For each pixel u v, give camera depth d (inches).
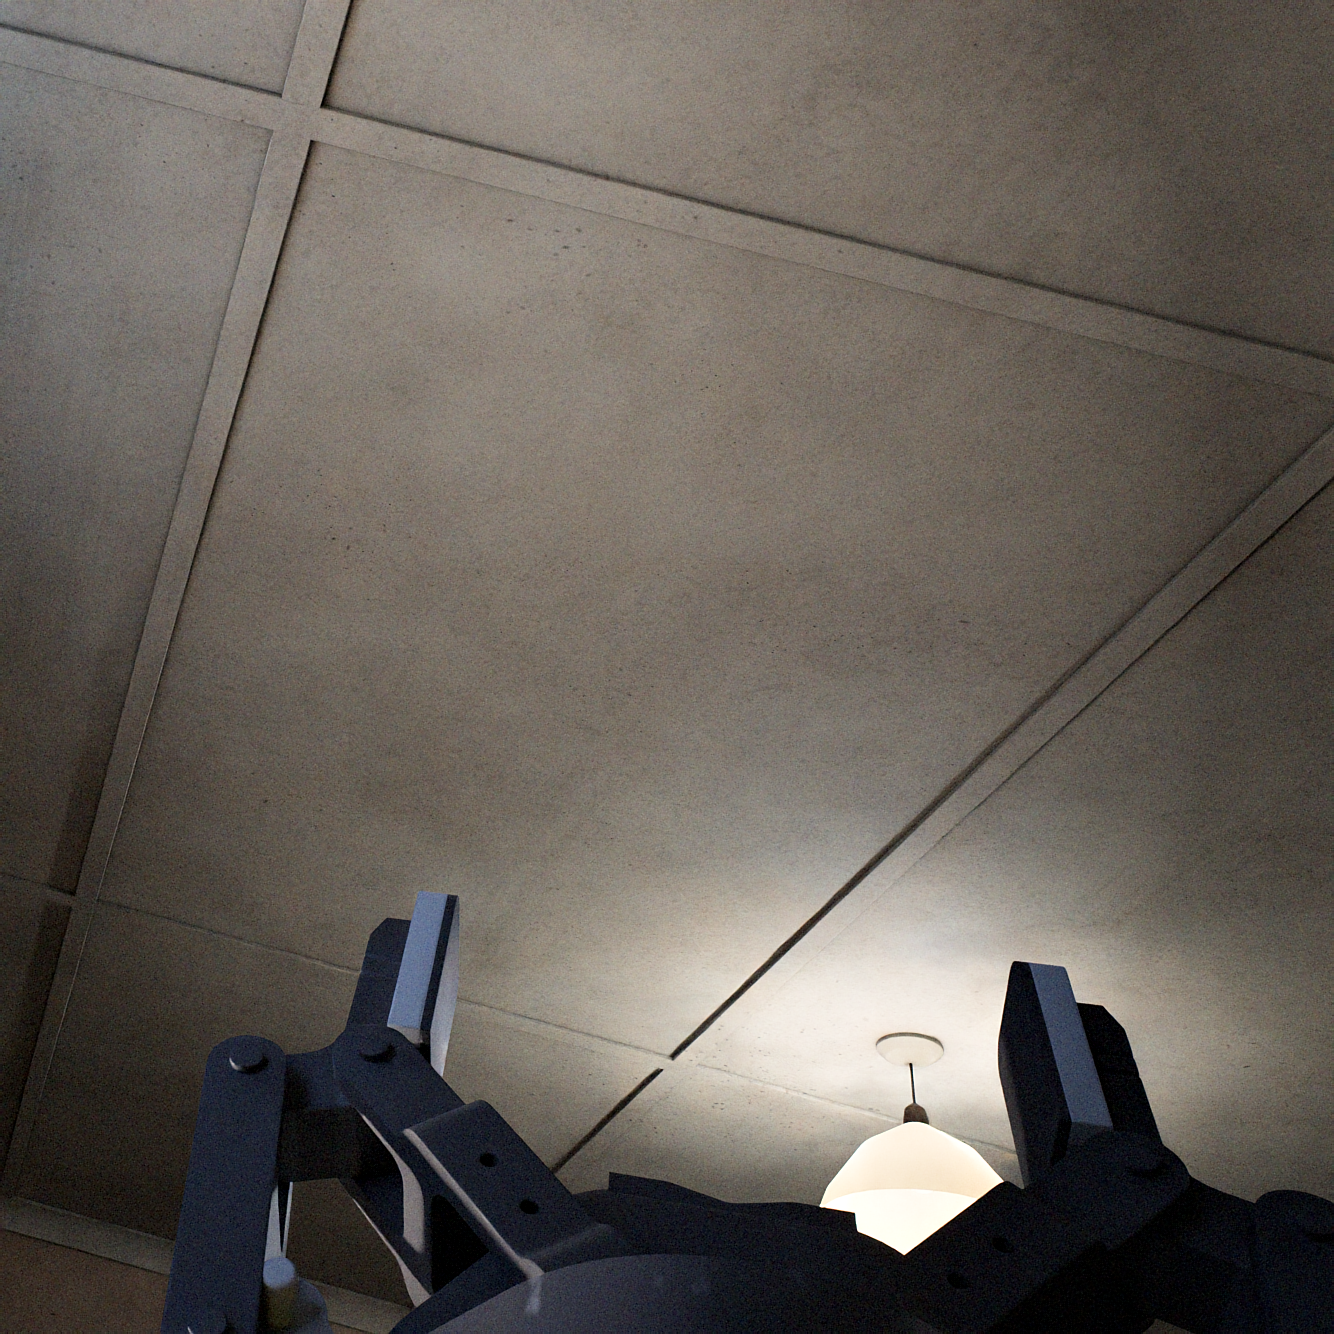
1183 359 70.46
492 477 85.32
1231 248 66.52
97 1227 185.18
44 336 85.01
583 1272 7.39
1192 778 90.40
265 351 82.36
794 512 82.43
